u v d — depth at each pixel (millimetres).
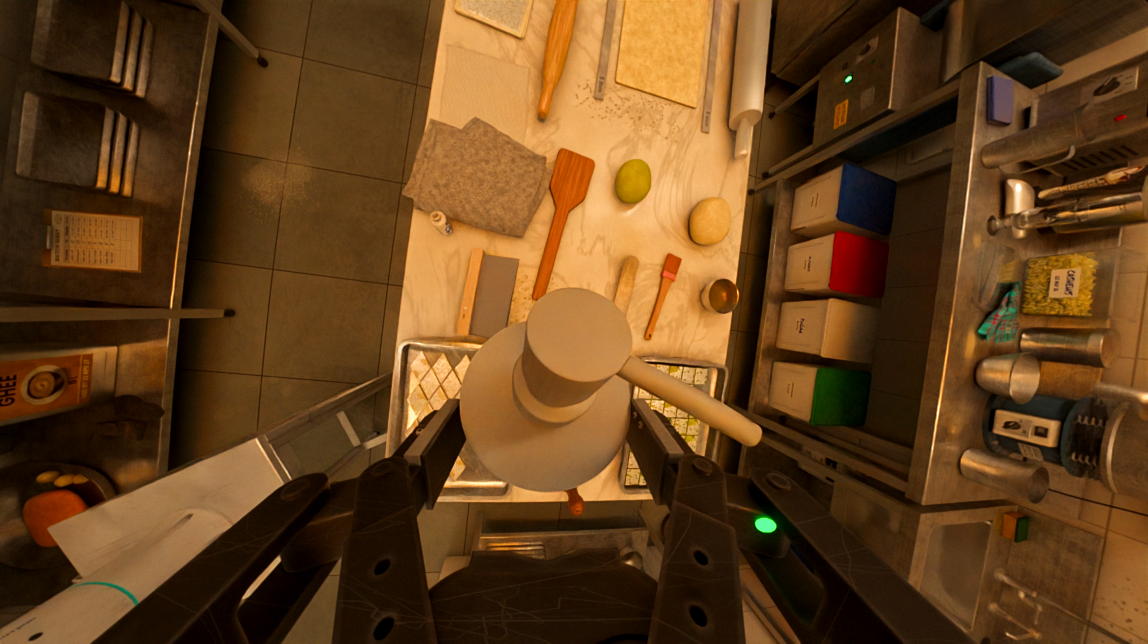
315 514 55
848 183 1147
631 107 519
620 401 106
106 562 413
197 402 1082
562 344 55
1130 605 670
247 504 452
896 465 1132
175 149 865
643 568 1356
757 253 1606
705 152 555
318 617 1205
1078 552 740
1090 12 666
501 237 481
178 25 851
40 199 797
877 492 861
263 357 1127
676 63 529
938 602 903
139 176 848
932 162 1131
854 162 1289
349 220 1174
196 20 860
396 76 1185
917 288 1170
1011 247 784
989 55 803
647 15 513
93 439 849
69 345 780
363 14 1147
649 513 1530
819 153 1179
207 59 881
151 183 856
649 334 541
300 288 1146
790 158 1416
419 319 459
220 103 1056
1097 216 707
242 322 1106
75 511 814
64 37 747
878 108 1037
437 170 426
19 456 810
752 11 508
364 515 52
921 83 1032
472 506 1330
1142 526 671
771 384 1383
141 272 860
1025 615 804
